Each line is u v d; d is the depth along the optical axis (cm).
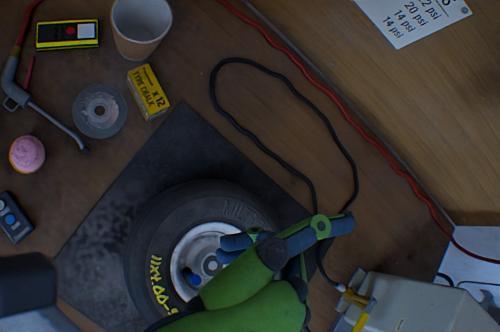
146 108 56.3
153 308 47.1
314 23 66.2
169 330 16.2
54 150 54.1
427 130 69.4
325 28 65.5
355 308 68.6
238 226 54.8
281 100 72.1
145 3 55.5
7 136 51.2
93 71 58.3
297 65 74.1
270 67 72.2
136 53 56.4
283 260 20.5
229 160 65.4
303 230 22.1
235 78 68.8
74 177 54.9
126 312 54.4
